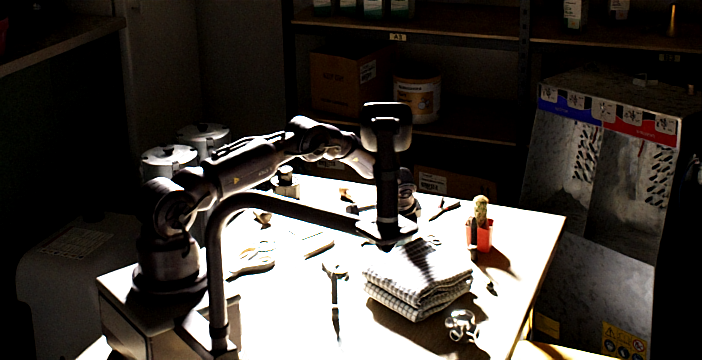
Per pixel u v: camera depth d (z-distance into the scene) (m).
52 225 3.289
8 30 3.326
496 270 1.945
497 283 1.895
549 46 3.093
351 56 3.502
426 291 1.763
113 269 2.868
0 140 3.017
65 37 3.239
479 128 3.386
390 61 3.652
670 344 2.690
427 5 3.627
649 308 2.596
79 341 2.834
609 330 2.718
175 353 1.500
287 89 3.565
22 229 3.151
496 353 1.670
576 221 2.858
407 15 3.399
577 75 2.862
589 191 2.944
